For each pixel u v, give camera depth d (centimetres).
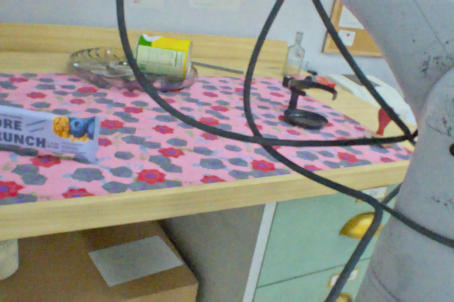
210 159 60.9
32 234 44.9
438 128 24.4
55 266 77.7
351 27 142.6
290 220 68.4
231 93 92.0
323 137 76.7
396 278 28.5
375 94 31.8
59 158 53.8
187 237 88.0
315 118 84.4
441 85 27.1
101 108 71.8
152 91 29.6
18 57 91.3
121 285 76.4
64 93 75.4
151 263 83.0
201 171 57.1
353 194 28.6
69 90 77.3
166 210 52.1
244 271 70.1
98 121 52.0
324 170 64.3
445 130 24.1
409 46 29.6
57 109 68.3
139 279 78.6
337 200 72.0
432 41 29.0
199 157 60.9
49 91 75.1
